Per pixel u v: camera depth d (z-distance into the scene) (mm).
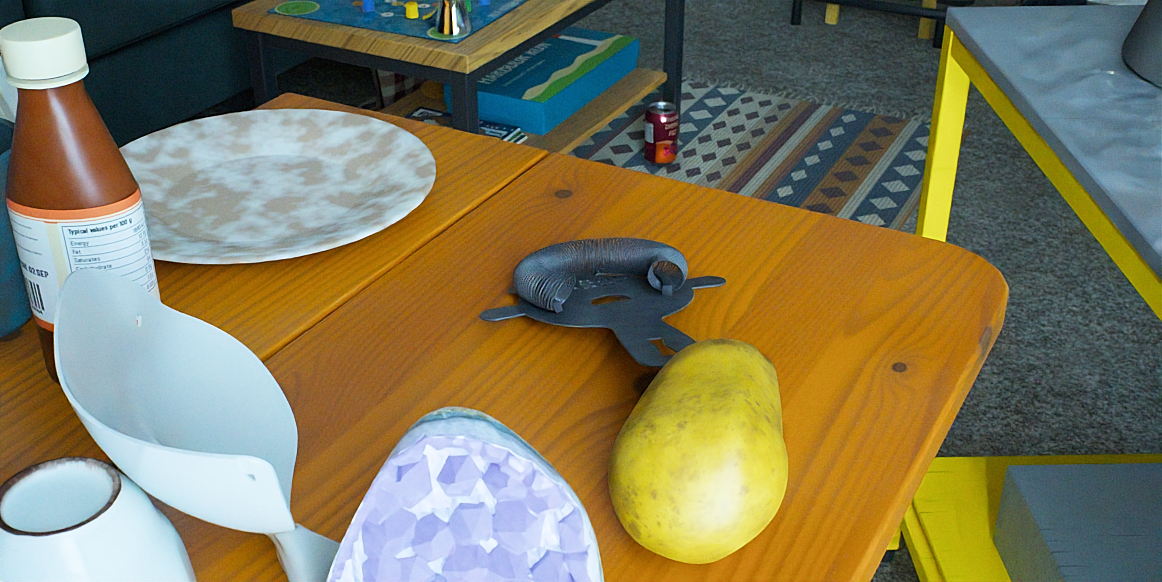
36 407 610
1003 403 1895
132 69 2387
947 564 1381
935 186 1355
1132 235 888
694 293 696
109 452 419
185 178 808
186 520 539
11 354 650
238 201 780
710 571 511
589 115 2436
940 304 685
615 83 2576
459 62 1917
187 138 839
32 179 565
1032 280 2203
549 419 599
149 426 497
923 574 1403
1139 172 954
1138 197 919
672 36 2586
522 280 690
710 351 516
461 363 639
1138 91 1091
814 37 3265
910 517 1475
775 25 3347
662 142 2569
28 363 642
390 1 2121
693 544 480
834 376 628
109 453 420
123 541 427
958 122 1320
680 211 780
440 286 704
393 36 1981
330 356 645
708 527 475
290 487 553
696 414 484
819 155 2639
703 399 491
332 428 594
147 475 414
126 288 506
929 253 733
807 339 656
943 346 650
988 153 2651
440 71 1964
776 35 3281
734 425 477
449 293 698
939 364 636
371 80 3039
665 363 576
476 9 2081
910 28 3316
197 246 718
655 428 484
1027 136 1082
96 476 446
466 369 635
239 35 2610
